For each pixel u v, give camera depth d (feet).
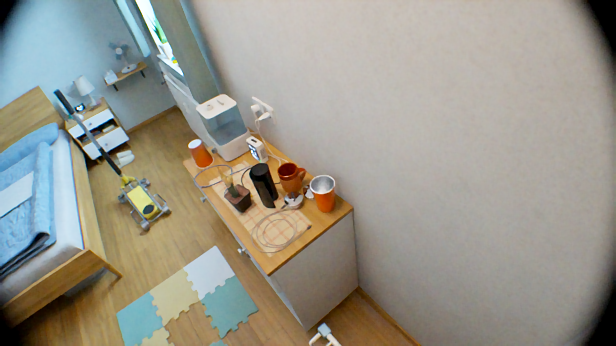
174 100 11.416
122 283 6.324
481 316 2.594
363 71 2.123
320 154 3.484
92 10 8.456
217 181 4.292
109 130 9.688
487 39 1.297
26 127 8.669
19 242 5.103
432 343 3.949
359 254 4.319
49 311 6.018
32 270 5.043
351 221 3.759
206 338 5.182
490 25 1.248
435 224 2.441
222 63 4.474
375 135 2.433
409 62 1.753
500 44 1.261
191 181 8.452
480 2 1.223
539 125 1.312
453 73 1.554
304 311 4.291
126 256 6.869
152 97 11.125
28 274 5.013
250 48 3.400
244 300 5.578
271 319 5.261
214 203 3.986
